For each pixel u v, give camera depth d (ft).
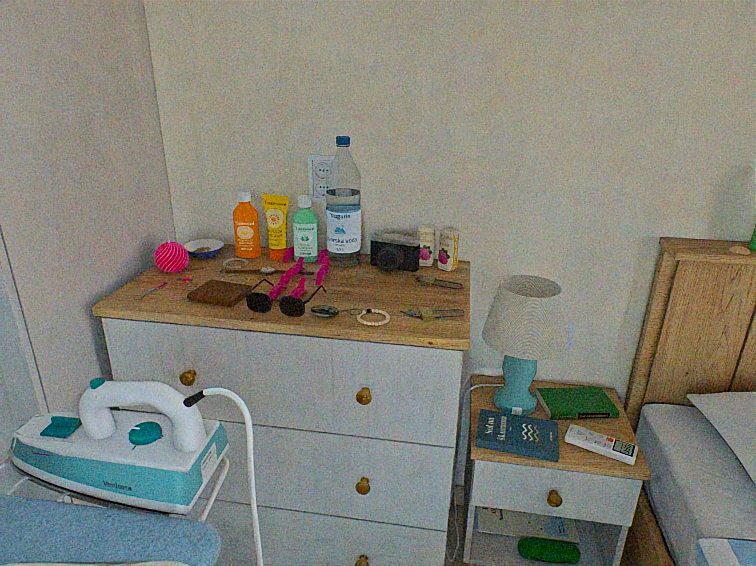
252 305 3.825
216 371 3.949
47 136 3.528
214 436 2.270
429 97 4.383
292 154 4.738
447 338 3.540
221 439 2.332
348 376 3.790
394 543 4.330
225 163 4.864
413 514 4.184
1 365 3.562
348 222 4.474
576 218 4.572
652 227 4.506
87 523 2.019
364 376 3.769
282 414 4.008
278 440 4.109
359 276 4.470
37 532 1.981
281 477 4.248
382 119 4.506
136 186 4.521
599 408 4.689
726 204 4.351
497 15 4.087
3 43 3.155
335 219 4.469
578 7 3.988
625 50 4.047
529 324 4.224
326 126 4.599
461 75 4.284
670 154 4.272
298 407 3.961
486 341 4.490
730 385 4.767
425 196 4.698
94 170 3.996
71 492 2.208
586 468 4.140
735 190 4.301
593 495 4.242
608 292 4.776
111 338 3.980
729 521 3.659
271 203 4.670
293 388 3.902
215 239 5.002
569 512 4.341
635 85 4.125
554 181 4.484
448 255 4.536
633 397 4.967
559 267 4.757
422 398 3.765
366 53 4.329
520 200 4.586
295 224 4.611
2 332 3.454
